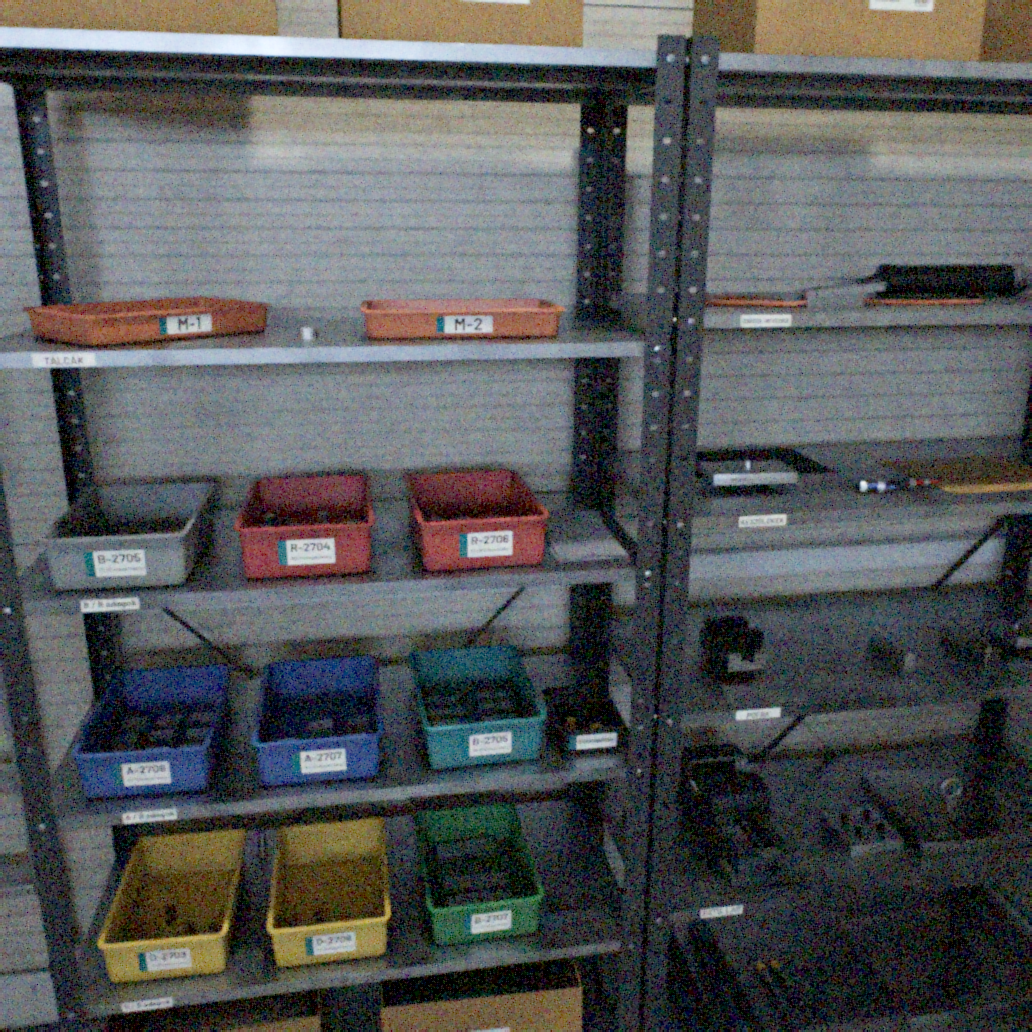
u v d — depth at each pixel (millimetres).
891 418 2150
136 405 1868
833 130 1949
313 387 1915
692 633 1969
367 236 1853
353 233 1847
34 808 1489
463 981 2136
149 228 1784
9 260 1758
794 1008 2071
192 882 1904
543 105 1841
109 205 1761
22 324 1792
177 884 1898
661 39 1332
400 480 1999
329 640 2070
